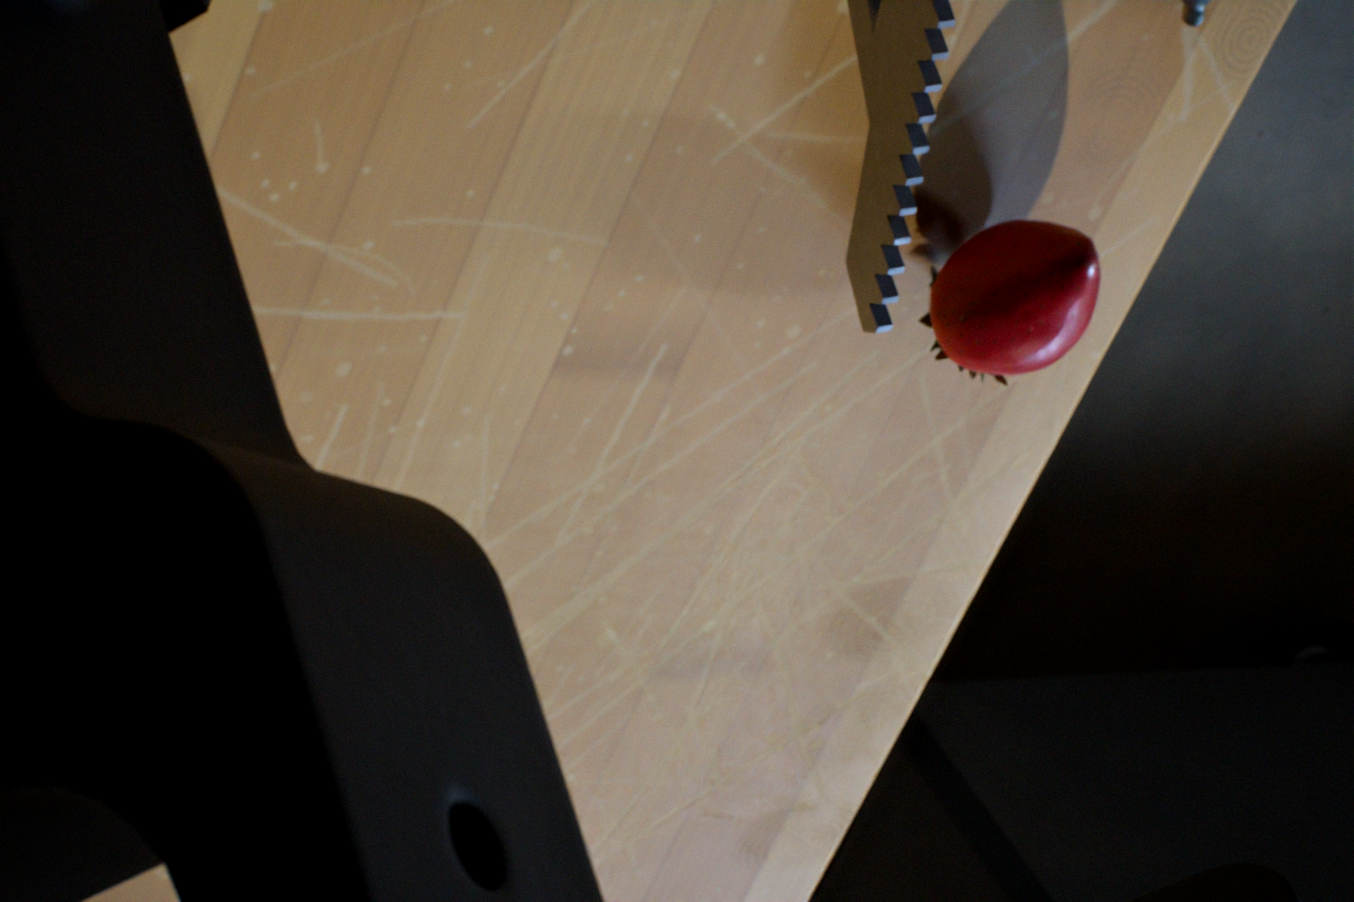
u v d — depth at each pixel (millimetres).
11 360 87
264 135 424
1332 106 2024
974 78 474
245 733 82
